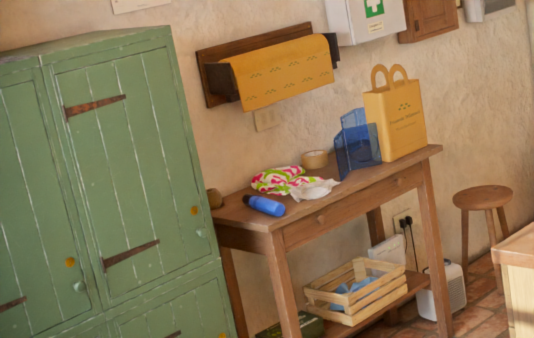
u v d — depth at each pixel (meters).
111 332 2.598
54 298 2.459
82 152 2.491
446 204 4.436
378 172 3.378
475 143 4.578
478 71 4.554
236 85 3.274
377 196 3.432
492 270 4.473
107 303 2.582
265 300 3.610
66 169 2.462
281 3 3.566
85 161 2.499
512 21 4.744
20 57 2.390
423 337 3.889
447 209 4.445
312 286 3.606
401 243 3.932
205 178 3.351
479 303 4.122
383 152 3.504
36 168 2.396
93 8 2.972
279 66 3.385
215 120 3.367
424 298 3.973
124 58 2.567
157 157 2.670
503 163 4.773
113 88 2.547
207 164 3.354
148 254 2.670
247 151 3.490
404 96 3.521
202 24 3.295
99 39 2.557
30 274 2.403
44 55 2.390
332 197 3.185
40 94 2.392
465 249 4.310
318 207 3.137
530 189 4.981
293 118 3.654
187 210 2.762
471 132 4.547
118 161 2.575
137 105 2.608
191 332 2.804
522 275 2.260
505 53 4.716
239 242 3.206
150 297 2.684
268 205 3.055
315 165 3.586
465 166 4.529
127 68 2.576
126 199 2.602
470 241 4.603
